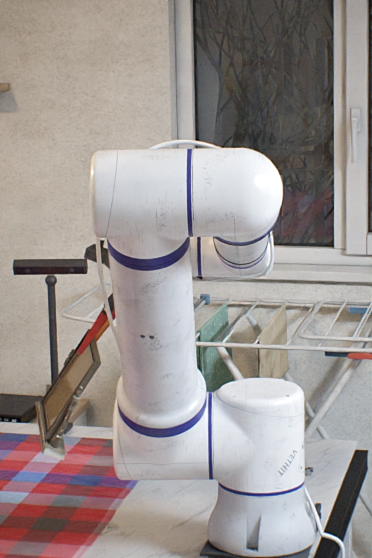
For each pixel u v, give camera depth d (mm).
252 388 2702
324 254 4479
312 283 4439
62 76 4494
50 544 2837
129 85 4449
